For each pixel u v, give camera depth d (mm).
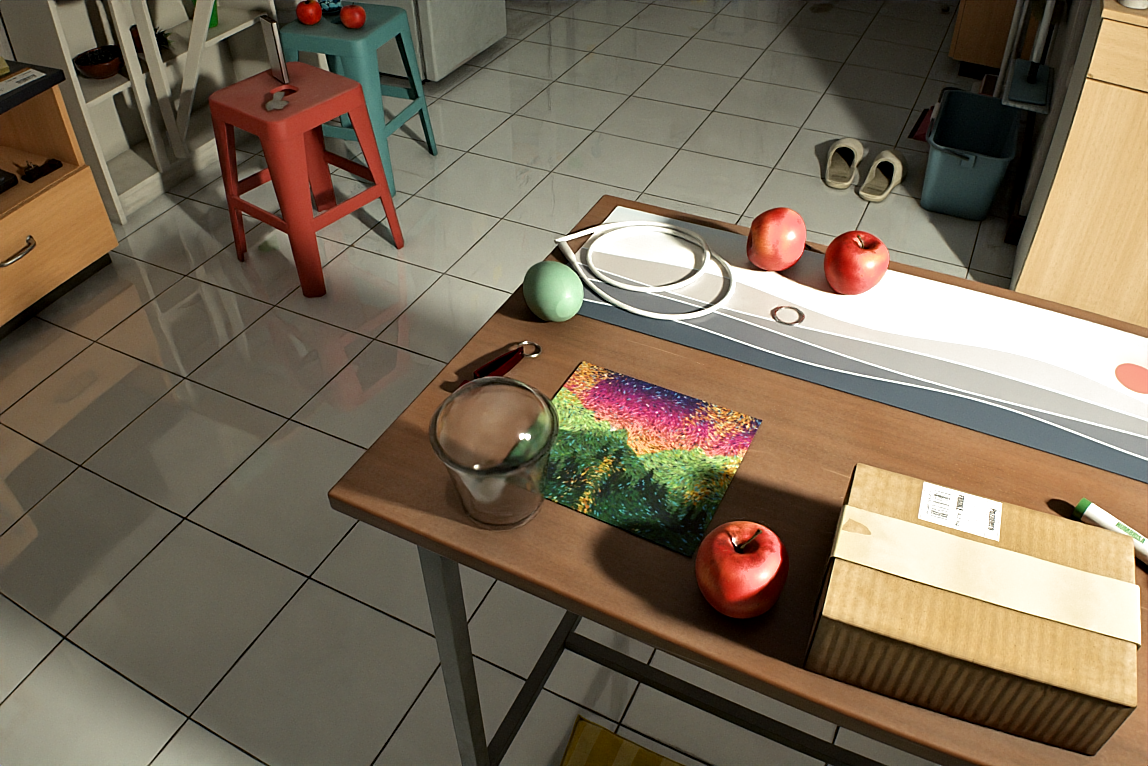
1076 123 1711
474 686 947
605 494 715
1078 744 531
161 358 2013
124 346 2050
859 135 2784
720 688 1370
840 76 3137
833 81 3104
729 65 3229
